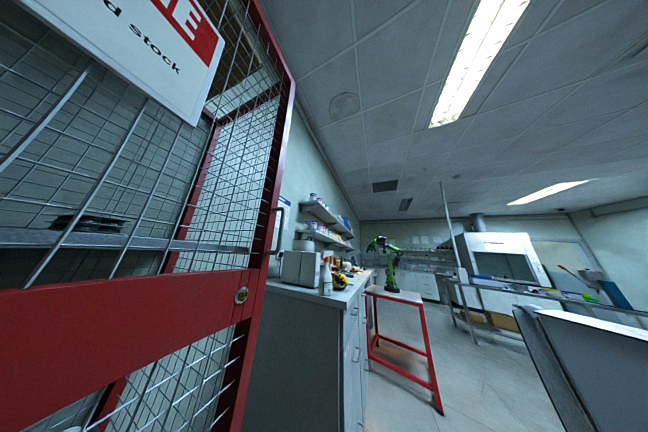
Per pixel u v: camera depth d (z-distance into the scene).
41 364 0.132
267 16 1.134
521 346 2.420
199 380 0.657
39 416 0.134
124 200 0.492
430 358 1.242
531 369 1.895
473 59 1.291
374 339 1.765
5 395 0.124
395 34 1.170
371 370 1.466
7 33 0.395
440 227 5.182
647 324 3.432
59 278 0.404
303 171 1.685
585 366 0.864
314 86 1.524
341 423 0.552
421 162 2.519
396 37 1.183
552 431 1.232
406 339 2.111
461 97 1.605
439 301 4.591
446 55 1.270
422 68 1.346
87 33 0.159
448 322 2.944
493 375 1.662
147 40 0.194
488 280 2.410
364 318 1.294
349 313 0.753
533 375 1.794
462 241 4.444
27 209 0.381
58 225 0.288
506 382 1.600
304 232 1.437
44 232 0.160
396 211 5.001
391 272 1.591
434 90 1.500
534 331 1.087
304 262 0.881
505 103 1.606
